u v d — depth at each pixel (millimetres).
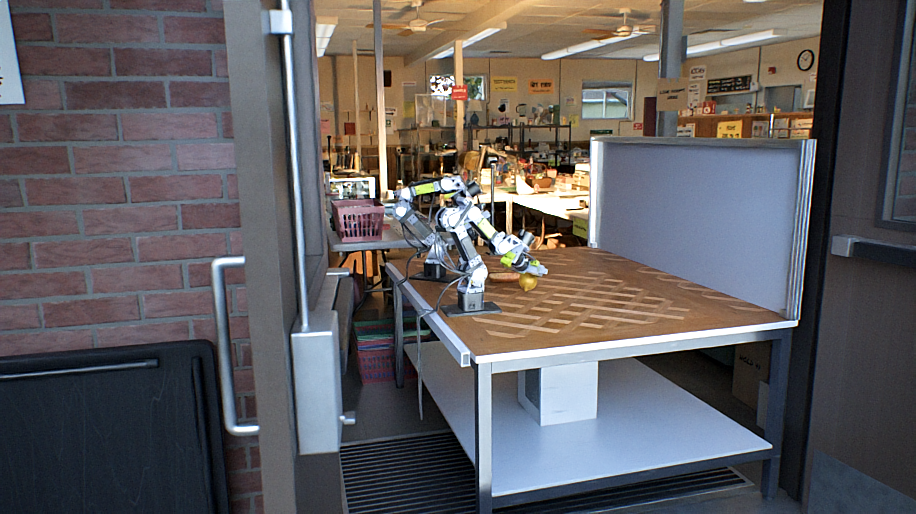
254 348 860
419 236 3809
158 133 1556
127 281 1603
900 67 1831
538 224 7852
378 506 2371
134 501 1666
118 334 1621
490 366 1945
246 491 1782
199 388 1614
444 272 2917
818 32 9932
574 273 2980
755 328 2180
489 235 2342
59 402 1562
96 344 1615
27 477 1584
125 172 1557
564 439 2376
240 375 1717
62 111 1500
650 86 13904
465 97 8969
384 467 2644
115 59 1504
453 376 2995
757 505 2337
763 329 2190
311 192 1495
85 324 1598
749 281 2444
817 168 2182
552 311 2372
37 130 1491
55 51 1471
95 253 1572
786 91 11865
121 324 1620
